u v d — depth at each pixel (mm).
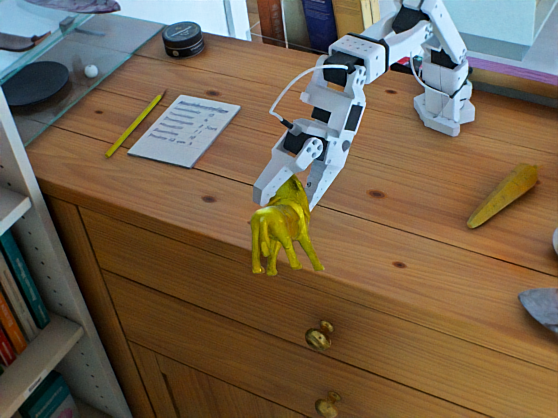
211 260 1061
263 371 1179
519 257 943
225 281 1076
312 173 906
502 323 876
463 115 1131
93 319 1363
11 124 1068
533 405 915
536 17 3152
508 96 1204
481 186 1040
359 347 1017
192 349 1247
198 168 1128
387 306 933
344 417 1147
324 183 899
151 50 1378
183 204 1076
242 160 1131
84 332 1337
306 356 1093
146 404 1481
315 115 874
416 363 978
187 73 1311
